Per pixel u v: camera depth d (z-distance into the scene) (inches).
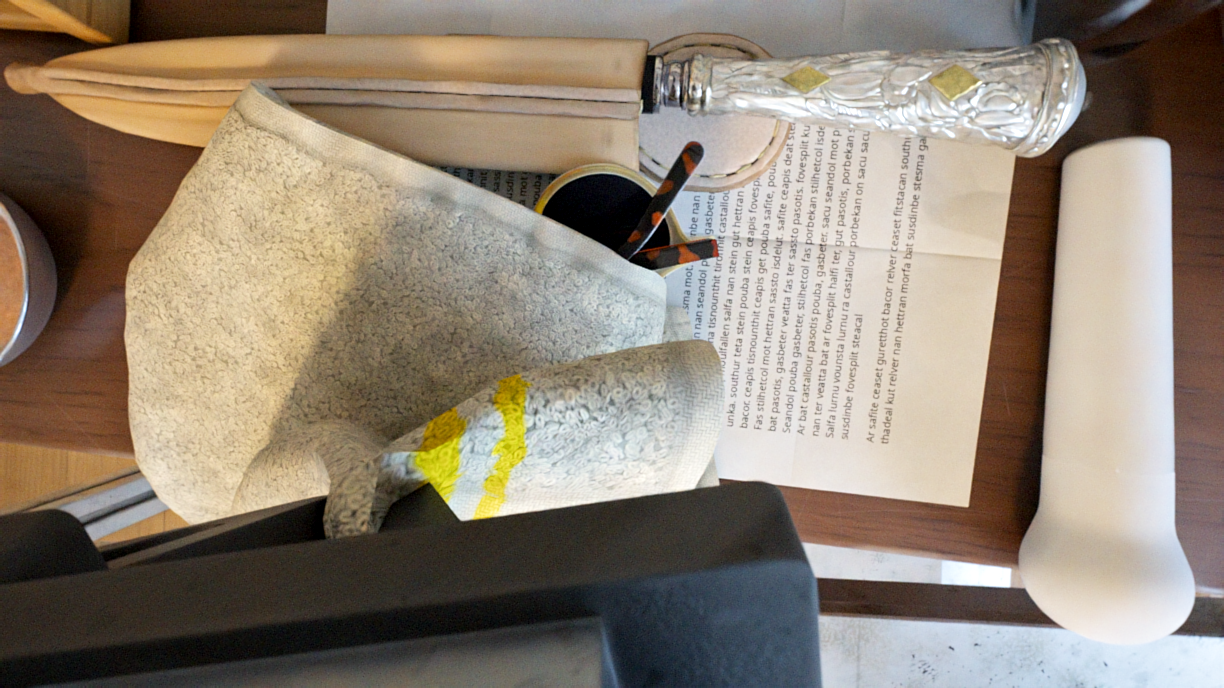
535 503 4.59
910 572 32.61
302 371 8.49
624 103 8.07
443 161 8.63
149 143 9.70
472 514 4.46
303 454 5.14
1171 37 8.34
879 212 8.76
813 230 8.85
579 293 7.86
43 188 9.90
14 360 10.11
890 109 7.72
